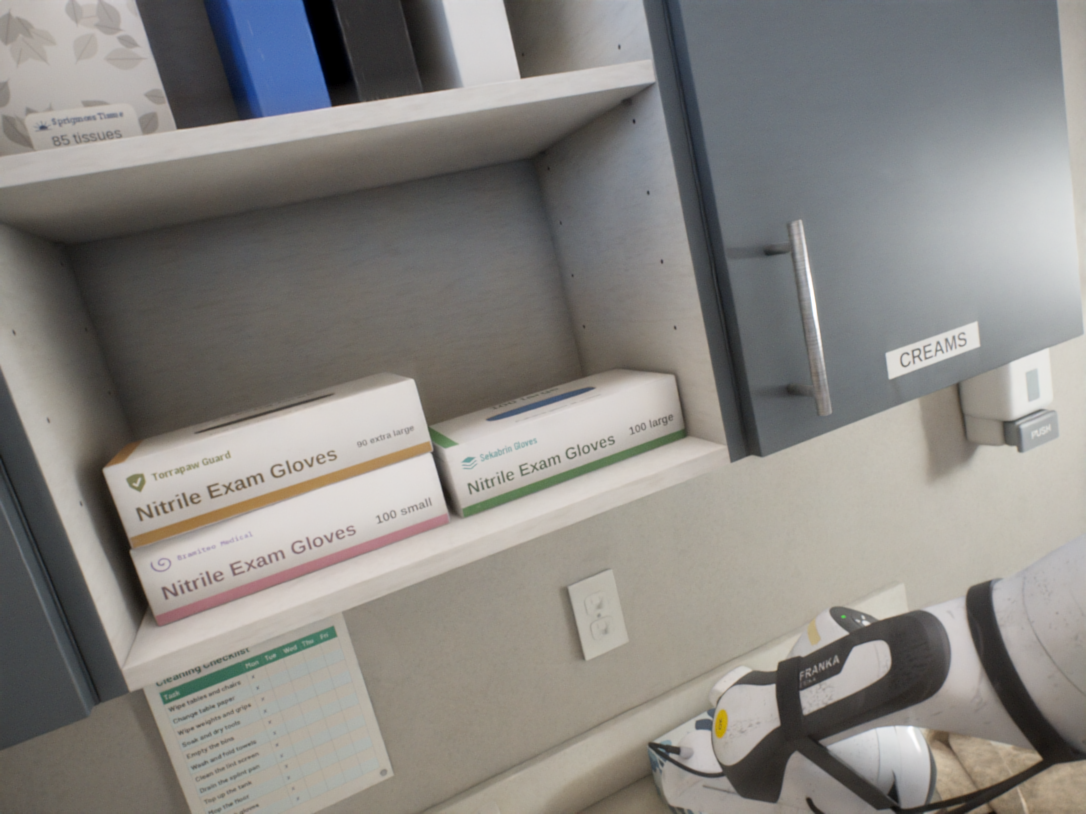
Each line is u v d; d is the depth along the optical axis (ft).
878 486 3.827
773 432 2.144
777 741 1.796
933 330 2.337
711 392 2.160
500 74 1.858
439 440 2.164
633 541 3.307
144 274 2.418
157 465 1.766
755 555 3.574
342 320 2.668
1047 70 2.401
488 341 2.884
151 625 1.844
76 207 1.793
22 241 1.895
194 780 2.692
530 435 2.127
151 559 1.792
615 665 3.342
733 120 1.981
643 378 2.353
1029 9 2.342
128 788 2.630
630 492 2.059
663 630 3.420
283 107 1.678
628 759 3.345
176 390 2.490
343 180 2.325
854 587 3.841
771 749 1.811
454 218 2.781
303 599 1.774
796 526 3.651
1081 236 4.203
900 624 1.583
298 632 2.774
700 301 2.078
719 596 3.520
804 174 2.086
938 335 2.346
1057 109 2.438
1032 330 2.508
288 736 2.802
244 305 2.541
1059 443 4.327
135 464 1.747
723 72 1.953
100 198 1.757
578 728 3.304
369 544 1.988
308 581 1.885
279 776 2.806
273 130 1.626
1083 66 4.059
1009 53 2.330
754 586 3.593
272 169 1.897
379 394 1.965
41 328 1.823
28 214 1.745
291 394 2.630
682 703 3.425
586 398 2.257
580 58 2.300
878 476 3.820
